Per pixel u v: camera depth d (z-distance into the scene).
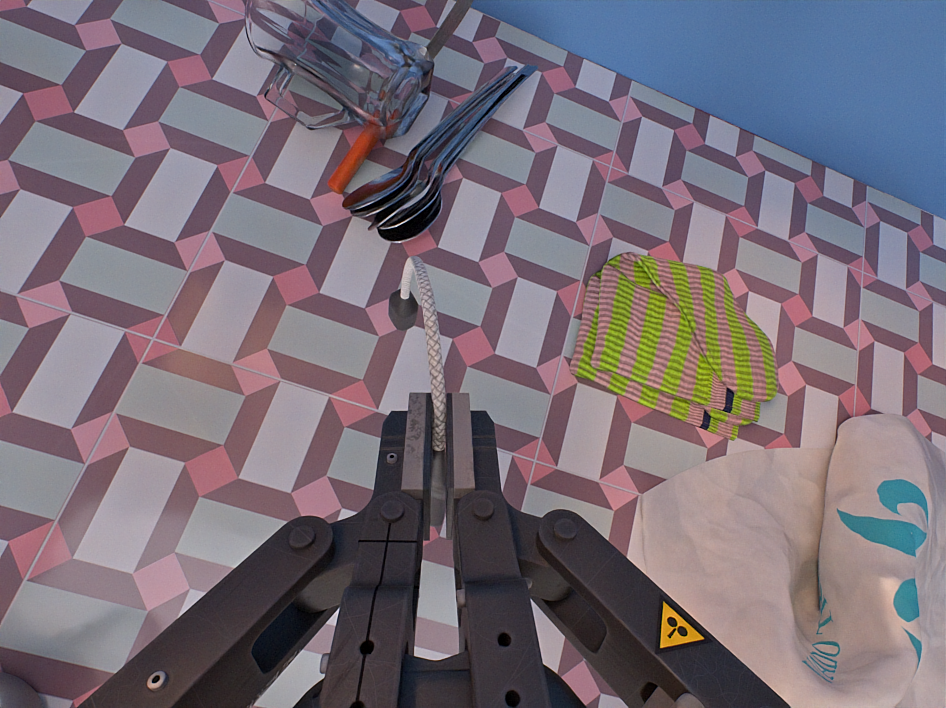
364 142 0.332
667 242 0.391
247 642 0.089
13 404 0.267
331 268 0.325
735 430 0.358
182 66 0.337
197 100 0.333
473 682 0.081
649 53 0.398
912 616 0.266
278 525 0.282
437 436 0.145
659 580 0.313
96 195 0.304
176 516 0.272
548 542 0.107
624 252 0.359
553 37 0.408
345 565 0.104
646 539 0.322
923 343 0.426
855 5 0.328
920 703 0.340
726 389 0.354
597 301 0.351
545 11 0.390
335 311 0.319
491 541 0.106
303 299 0.316
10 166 0.297
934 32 0.329
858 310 0.418
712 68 0.395
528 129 0.388
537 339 0.346
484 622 0.088
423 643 0.284
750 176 0.428
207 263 0.308
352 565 0.105
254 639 0.091
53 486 0.262
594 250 0.374
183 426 0.283
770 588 0.289
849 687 0.246
